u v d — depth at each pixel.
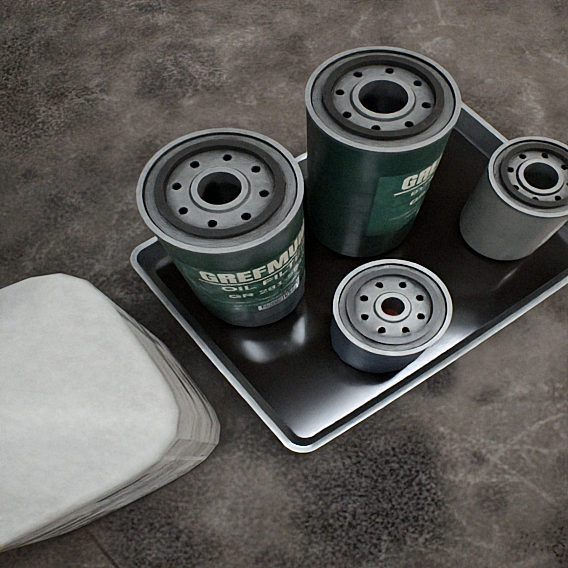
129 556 0.592
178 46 0.806
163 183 0.439
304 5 0.825
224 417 0.639
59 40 0.821
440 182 0.720
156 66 0.796
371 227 0.592
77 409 0.386
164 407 0.420
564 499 0.596
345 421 0.606
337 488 0.610
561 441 0.616
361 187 0.509
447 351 0.649
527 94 0.763
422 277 0.539
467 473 0.610
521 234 0.596
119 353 0.427
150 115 0.770
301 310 0.673
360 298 0.590
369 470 0.615
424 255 0.689
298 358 0.655
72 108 0.778
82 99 0.782
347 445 0.625
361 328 0.525
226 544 0.594
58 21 0.834
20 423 0.365
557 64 0.779
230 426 0.636
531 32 0.799
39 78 0.798
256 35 0.808
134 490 0.498
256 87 0.778
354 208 0.553
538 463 0.610
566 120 0.748
